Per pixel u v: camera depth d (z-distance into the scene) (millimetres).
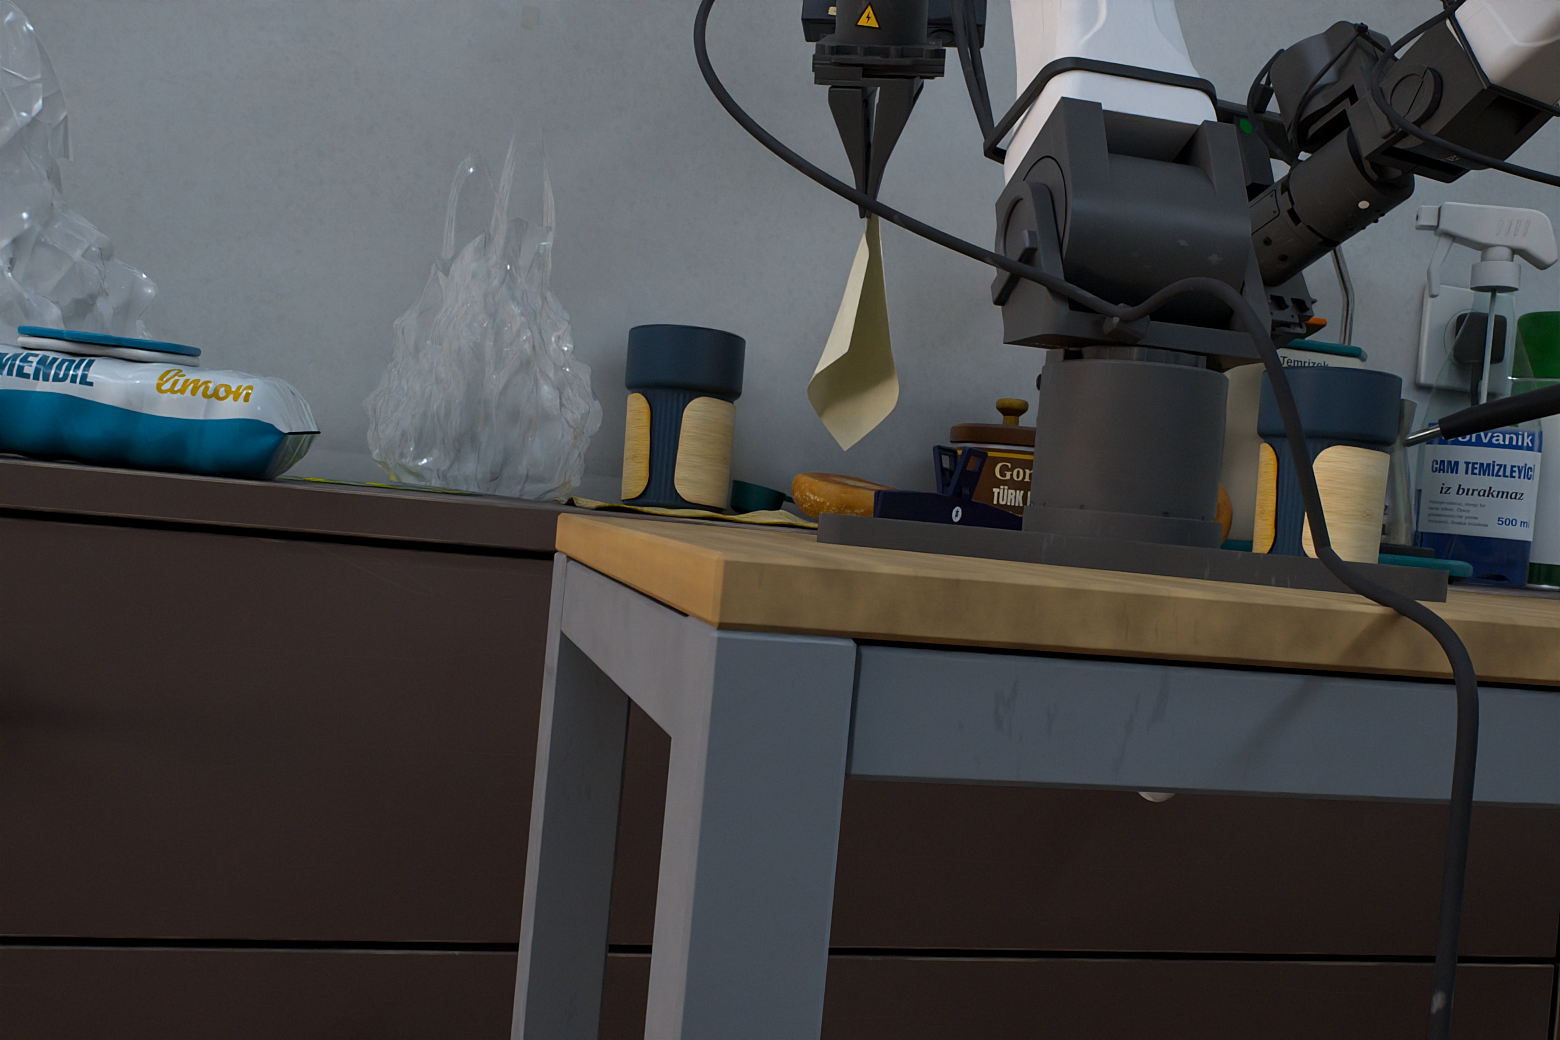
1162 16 530
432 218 994
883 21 877
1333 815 817
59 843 653
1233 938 804
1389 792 347
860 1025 751
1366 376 839
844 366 952
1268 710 338
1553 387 927
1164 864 792
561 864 573
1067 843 777
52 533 649
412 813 691
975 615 316
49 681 650
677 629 344
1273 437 870
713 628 305
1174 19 532
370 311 986
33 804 650
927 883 758
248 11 961
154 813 663
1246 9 1143
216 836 670
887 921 753
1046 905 775
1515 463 1050
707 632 305
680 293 1039
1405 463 982
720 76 1041
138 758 660
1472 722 317
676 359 947
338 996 686
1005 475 986
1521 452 1050
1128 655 327
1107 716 327
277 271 971
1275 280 951
